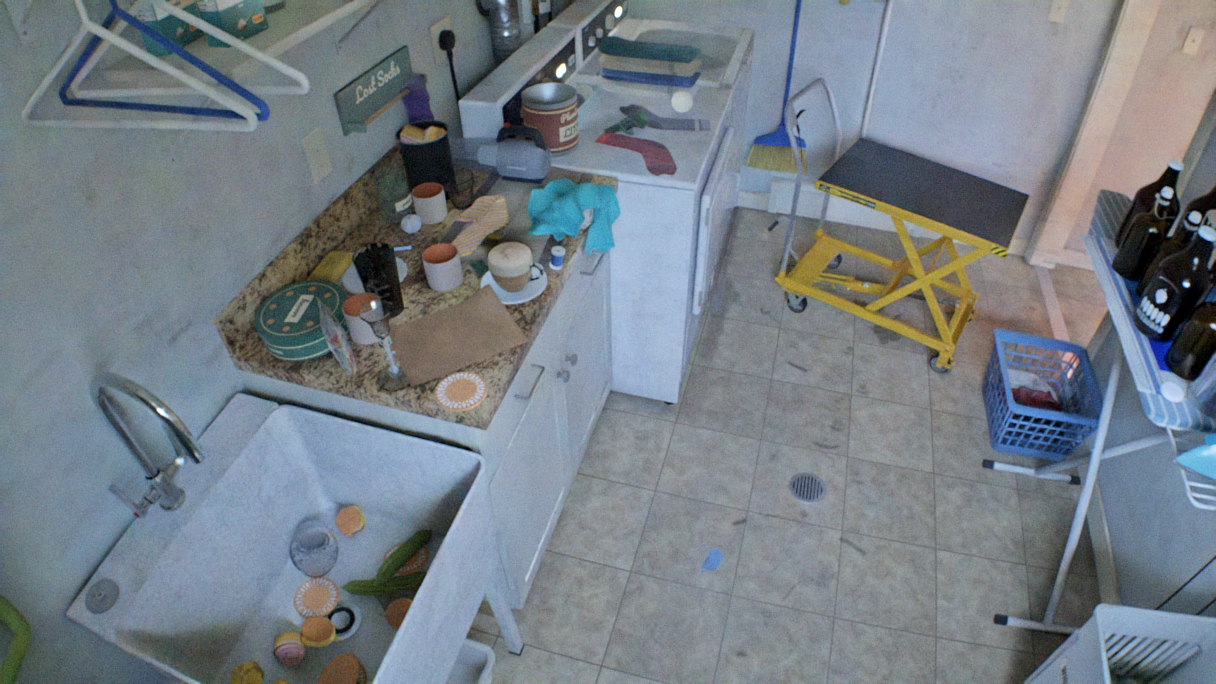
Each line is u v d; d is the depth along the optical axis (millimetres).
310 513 1485
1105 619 1309
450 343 1379
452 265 1462
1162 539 1622
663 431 2401
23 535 923
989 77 2675
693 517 2144
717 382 2570
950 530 2077
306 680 1230
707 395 2522
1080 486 2173
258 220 1373
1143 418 1860
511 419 1466
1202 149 1681
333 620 1322
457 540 1161
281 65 742
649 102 2226
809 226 3333
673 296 2120
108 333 1052
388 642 1295
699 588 1965
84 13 633
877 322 2629
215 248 1268
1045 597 1883
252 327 1392
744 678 1764
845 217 3271
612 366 2409
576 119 1923
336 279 1511
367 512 1512
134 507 1068
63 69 861
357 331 1348
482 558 1331
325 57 1460
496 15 2111
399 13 1695
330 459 1412
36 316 907
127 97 990
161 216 1120
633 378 2421
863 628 1854
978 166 2956
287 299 1390
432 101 1961
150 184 1080
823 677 1756
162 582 1079
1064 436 2147
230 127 696
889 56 2756
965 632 1824
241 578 1281
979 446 2320
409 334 1400
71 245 948
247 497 1281
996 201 2324
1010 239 2147
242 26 946
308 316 1348
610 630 1874
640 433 2396
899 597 1919
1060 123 2697
